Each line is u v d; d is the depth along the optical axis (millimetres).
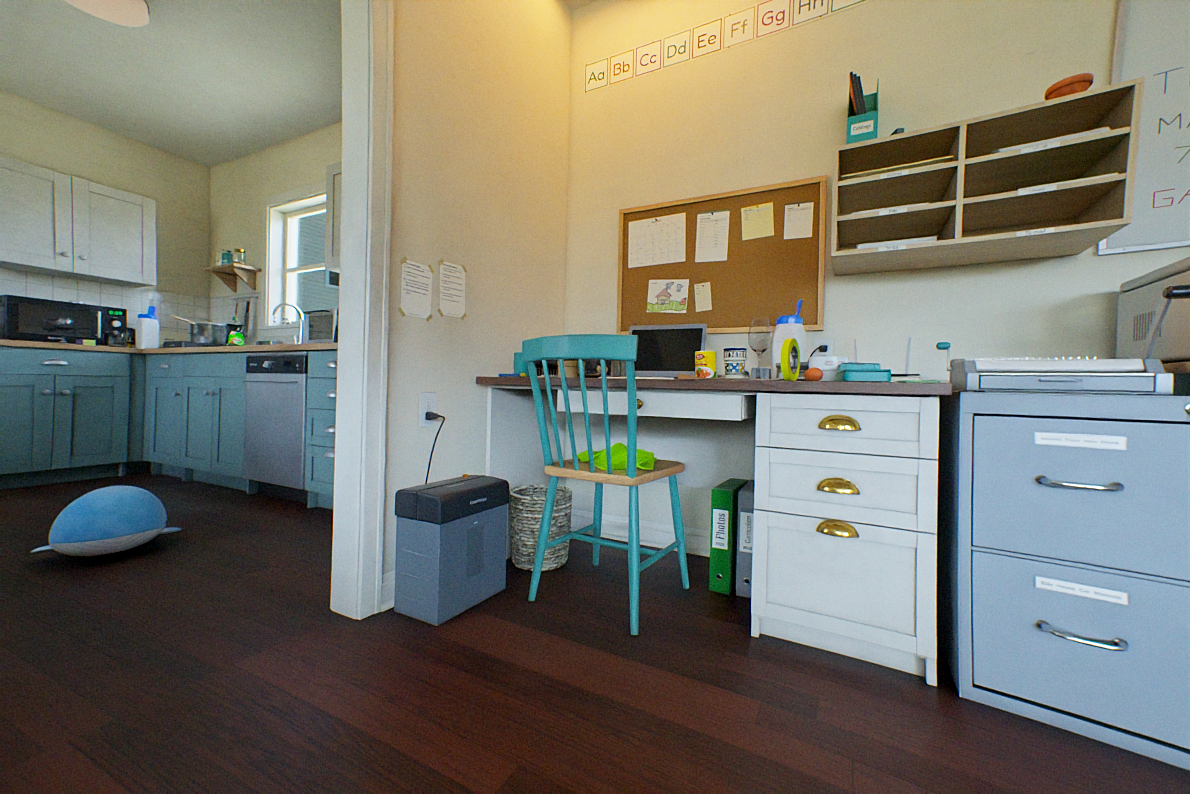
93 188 3533
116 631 1382
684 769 898
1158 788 943
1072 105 1342
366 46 1437
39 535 2211
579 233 2383
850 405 1254
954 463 1201
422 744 948
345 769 891
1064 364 1184
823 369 1488
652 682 1155
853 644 1288
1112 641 1035
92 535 1837
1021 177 1503
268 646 1288
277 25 2616
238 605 1517
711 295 2056
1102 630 1041
